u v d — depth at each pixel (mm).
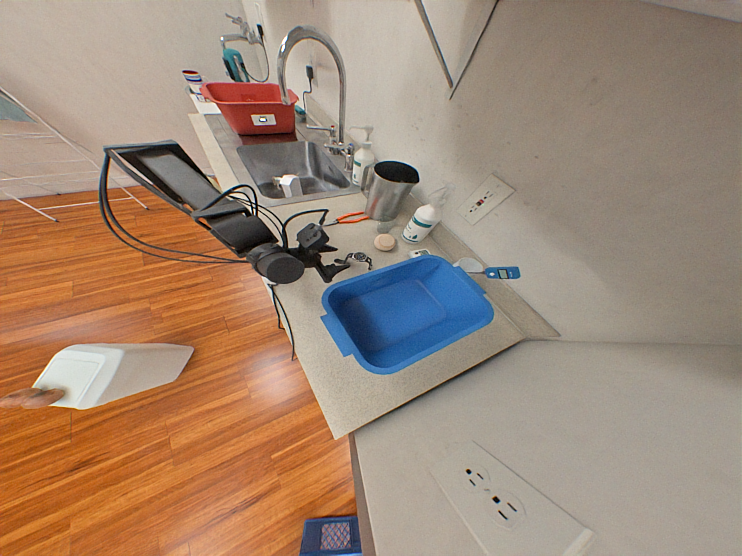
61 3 894
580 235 323
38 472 838
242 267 1445
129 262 1357
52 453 870
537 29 261
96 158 1454
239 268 1438
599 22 222
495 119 347
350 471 961
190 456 918
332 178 845
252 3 956
